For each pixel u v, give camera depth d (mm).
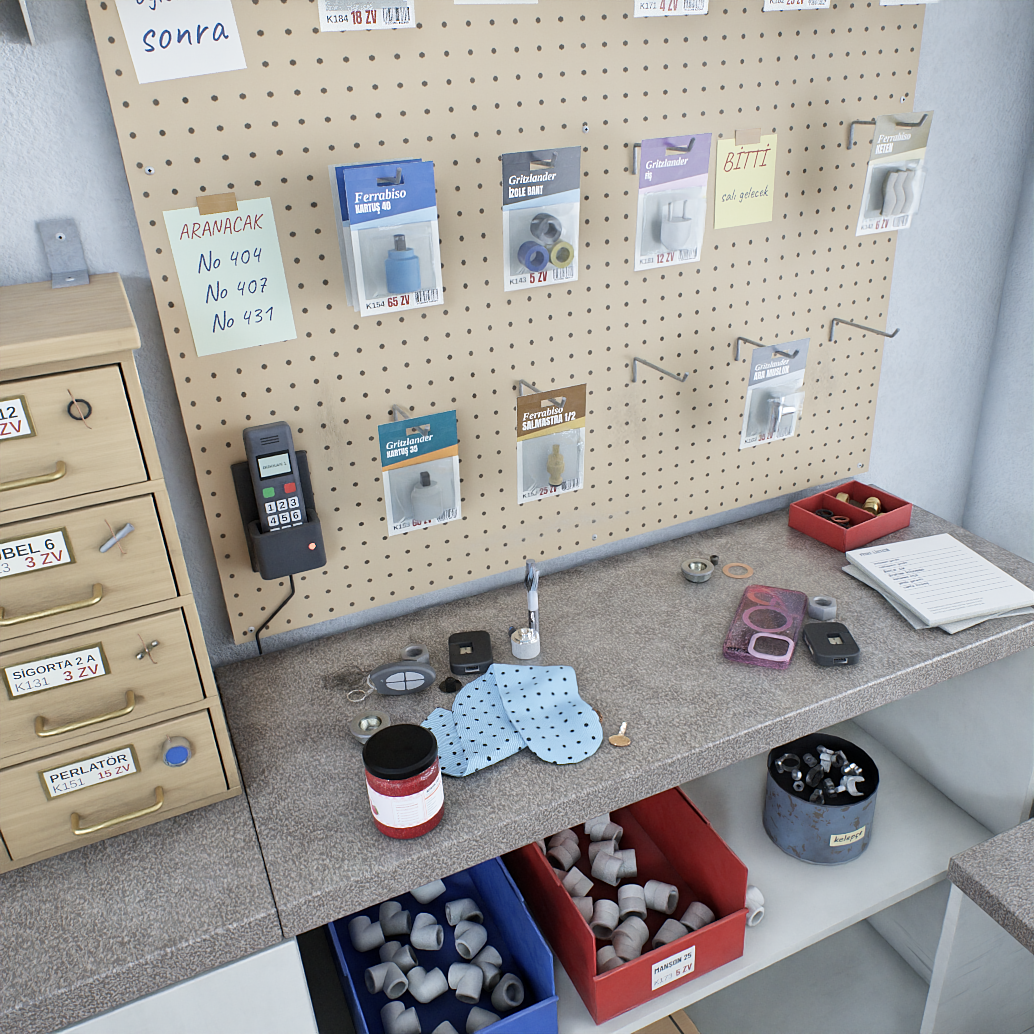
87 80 813
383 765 778
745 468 1285
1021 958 1295
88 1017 718
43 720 753
